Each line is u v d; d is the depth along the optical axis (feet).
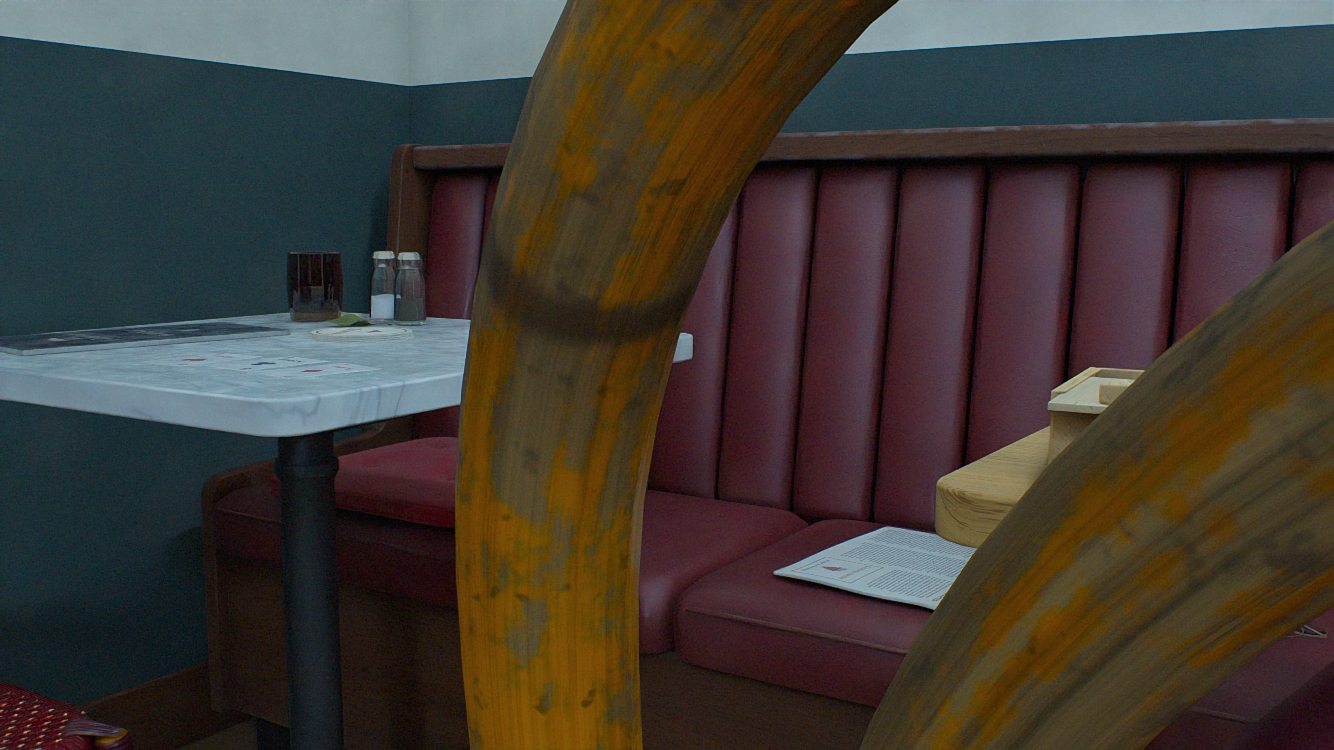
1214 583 0.260
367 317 5.197
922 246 5.569
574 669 0.452
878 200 5.712
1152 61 5.280
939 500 1.991
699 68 0.305
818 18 0.291
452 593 5.193
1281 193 4.808
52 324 5.768
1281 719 0.305
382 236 7.551
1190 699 0.293
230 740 6.636
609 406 0.400
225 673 6.264
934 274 5.531
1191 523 0.257
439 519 5.253
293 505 4.182
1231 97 5.124
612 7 0.310
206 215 6.456
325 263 7.180
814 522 5.977
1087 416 1.972
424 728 5.559
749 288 6.041
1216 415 0.250
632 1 0.304
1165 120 5.278
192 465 6.502
